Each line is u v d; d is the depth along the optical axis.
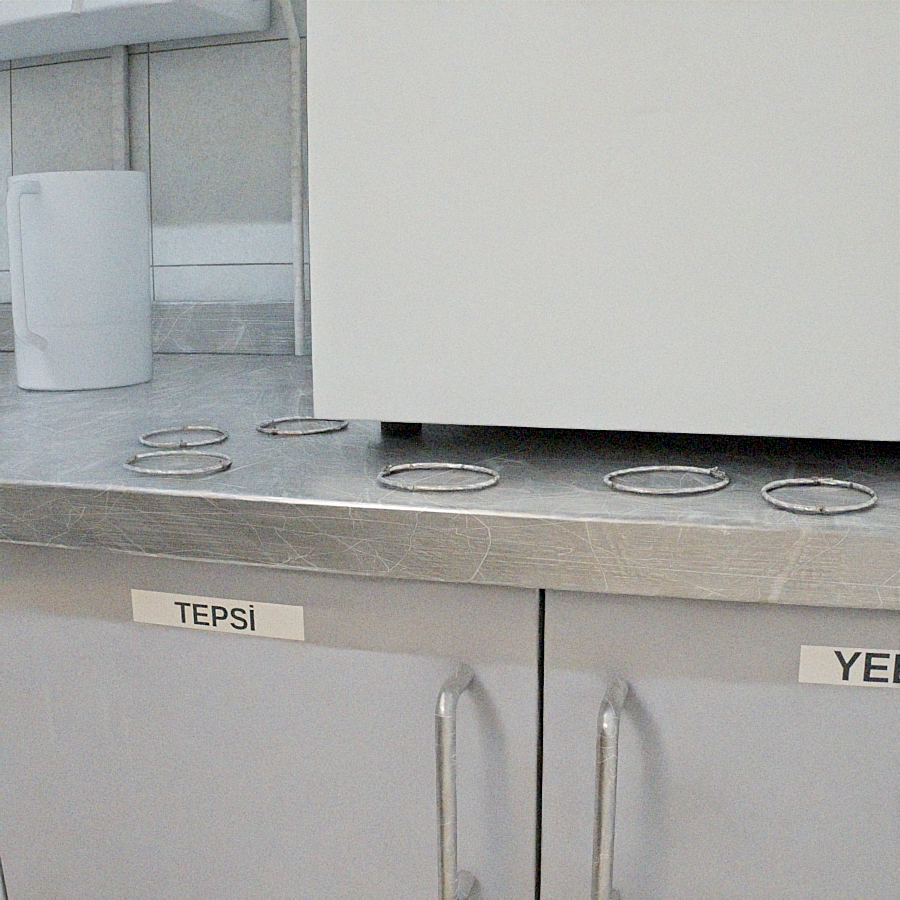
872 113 0.584
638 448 0.707
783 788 0.574
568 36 0.620
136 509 0.614
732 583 0.533
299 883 0.665
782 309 0.616
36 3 1.073
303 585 0.627
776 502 0.552
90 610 0.670
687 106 0.610
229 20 1.148
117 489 0.615
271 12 1.220
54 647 0.683
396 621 0.616
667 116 0.614
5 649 0.695
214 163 1.269
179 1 1.037
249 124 1.250
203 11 1.093
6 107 1.332
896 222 0.591
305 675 0.637
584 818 0.607
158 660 0.663
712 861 0.591
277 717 0.647
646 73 0.613
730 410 0.633
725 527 0.529
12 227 0.932
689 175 0.617
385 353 0.682
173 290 1.310
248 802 0.664
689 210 0.620
